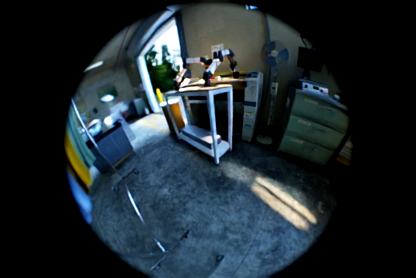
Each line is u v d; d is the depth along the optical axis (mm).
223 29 897
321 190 588
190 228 634
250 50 965
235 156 1245
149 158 1428
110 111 3401
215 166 1156
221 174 1052
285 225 505
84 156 250
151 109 4114
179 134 1621
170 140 1788
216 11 669
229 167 1115
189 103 1652
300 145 852
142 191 944
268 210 654
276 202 689
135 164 1344
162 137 1937
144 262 341
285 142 967
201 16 817
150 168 1244
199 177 1055
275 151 1200
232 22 750
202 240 550
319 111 545
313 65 481
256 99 968
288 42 584
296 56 649
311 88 510
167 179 1071
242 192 845
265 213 644
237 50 1061
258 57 976
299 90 578
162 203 829
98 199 774
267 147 1290
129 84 4029
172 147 1591
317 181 686
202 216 713
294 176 840
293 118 772
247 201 765
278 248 378
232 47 1063
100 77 2446
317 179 703
